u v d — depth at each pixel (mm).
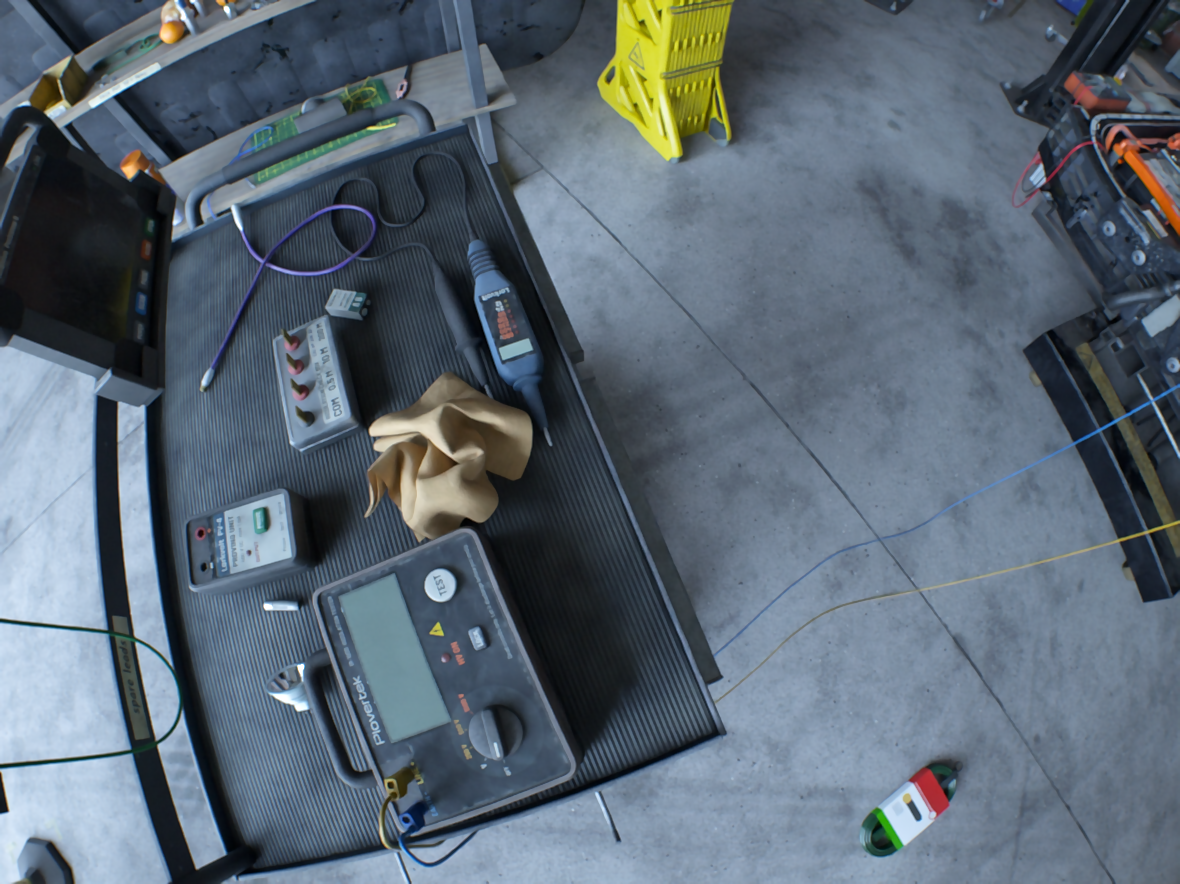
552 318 575
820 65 2077
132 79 807
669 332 1553
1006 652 1248
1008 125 2041
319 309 582
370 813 410
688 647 466
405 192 643
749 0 2281
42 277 301
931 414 1485
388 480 456
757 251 1664
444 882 1055
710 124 1802
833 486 1407
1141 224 621
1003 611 1288
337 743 387
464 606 415
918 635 1272
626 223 1689
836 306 1601
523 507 510
